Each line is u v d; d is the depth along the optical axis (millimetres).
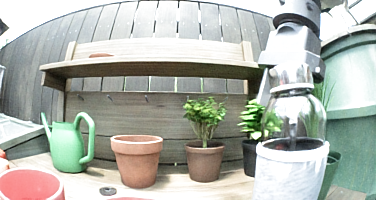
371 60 140
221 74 507
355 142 192
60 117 463
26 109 520
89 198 195
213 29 725
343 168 213
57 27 624
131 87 635
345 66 252
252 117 361
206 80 678
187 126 540
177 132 532
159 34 687
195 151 348
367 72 162
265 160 91
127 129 512
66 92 495
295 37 142
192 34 707
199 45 592
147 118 527
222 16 748
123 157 288
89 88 608
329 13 938
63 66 351
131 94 532
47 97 564
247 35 749
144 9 701
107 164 427
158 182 340
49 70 358
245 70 452
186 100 532
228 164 489
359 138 179
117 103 521
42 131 380
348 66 239
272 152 86
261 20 787
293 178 68
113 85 625
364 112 170
